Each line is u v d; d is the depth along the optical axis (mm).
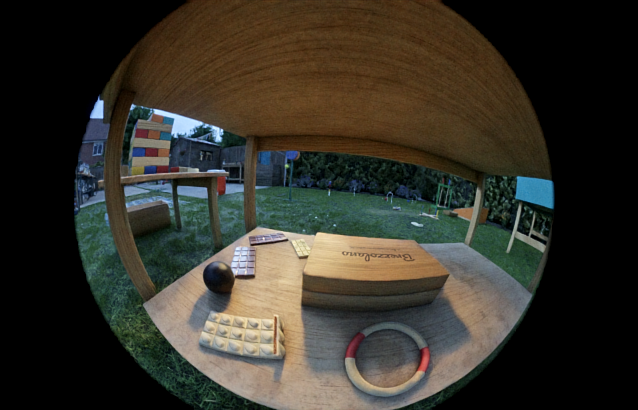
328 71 134
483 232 853
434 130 223
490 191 1386
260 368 75
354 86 163
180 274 326
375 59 92
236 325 135
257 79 147
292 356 106
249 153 492
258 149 524
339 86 170
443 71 58
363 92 176
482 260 236
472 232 375
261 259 357
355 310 199
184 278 193
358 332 151
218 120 285
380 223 1260
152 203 594
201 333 94
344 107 244
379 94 169
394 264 222
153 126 203
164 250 407
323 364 95
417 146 381
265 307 197
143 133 170
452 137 210
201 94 144
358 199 2960
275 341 116
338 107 248
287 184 4918
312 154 5166
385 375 58
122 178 101
